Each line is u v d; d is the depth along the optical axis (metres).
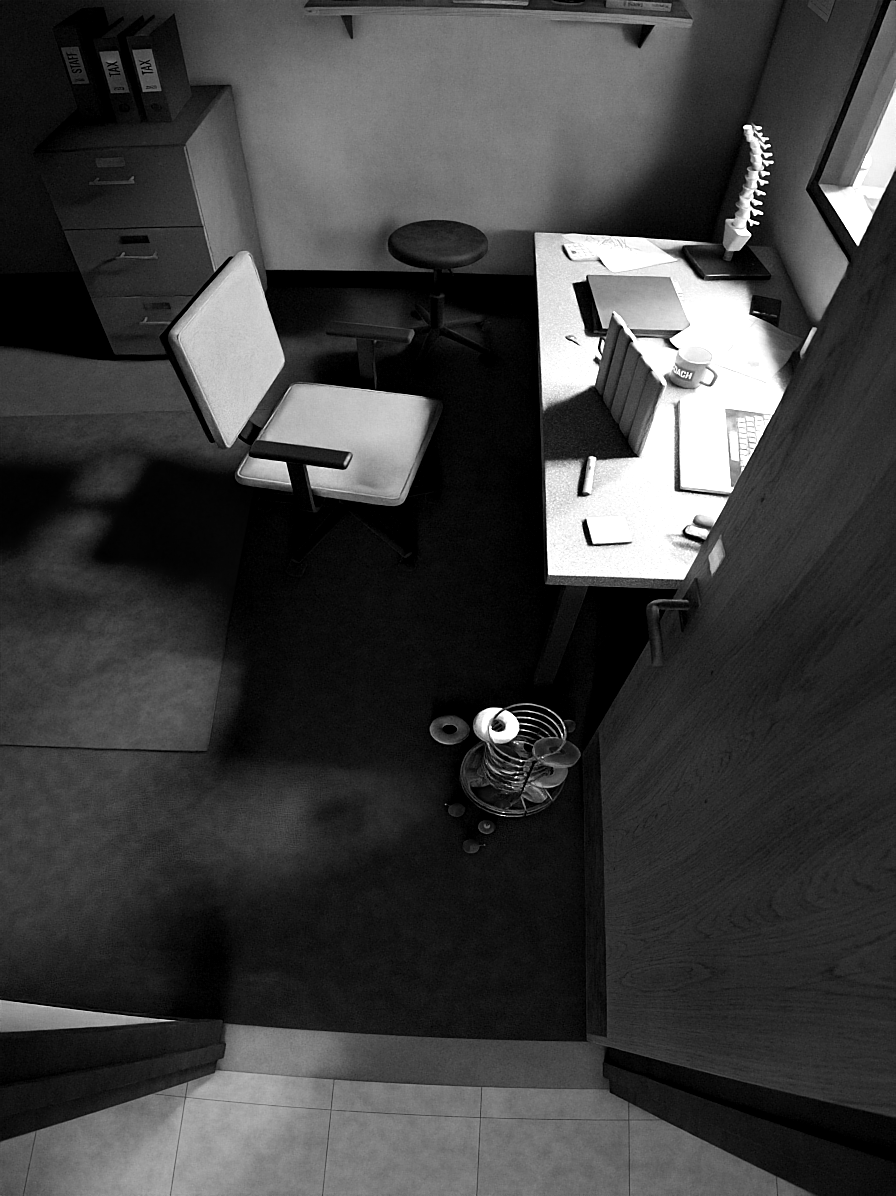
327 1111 1.572
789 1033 0.714
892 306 0.639
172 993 1.723
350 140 2.781
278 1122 1.555
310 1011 1.708
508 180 2.913
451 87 2.576
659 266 2.295
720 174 2.824
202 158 2.413
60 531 2.562
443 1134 1.546
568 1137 1.541
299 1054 1.649
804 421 0.825
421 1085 1.610
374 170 2.896
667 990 1.130
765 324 2.107
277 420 2.249
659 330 2.041
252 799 2.028
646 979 1.252
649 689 1.440
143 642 2.307
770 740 0.867
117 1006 1.699
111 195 2.405
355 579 2.459
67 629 2.331
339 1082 1.612
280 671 2.261
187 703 2.188
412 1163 1.507
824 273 2.043
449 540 2.555
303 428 2.222
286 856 1.937
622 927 1.462
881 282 0.656
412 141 2.778
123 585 2.431
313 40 2.430
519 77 2.530
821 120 2.011
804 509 0.820
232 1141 1.526
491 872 1.918
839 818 0.686
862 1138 0.632
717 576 1.099
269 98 2.630
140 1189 1.455
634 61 2.449
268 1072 1.623
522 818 2.005
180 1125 1.543
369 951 1.797
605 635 2.343
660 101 2.576
